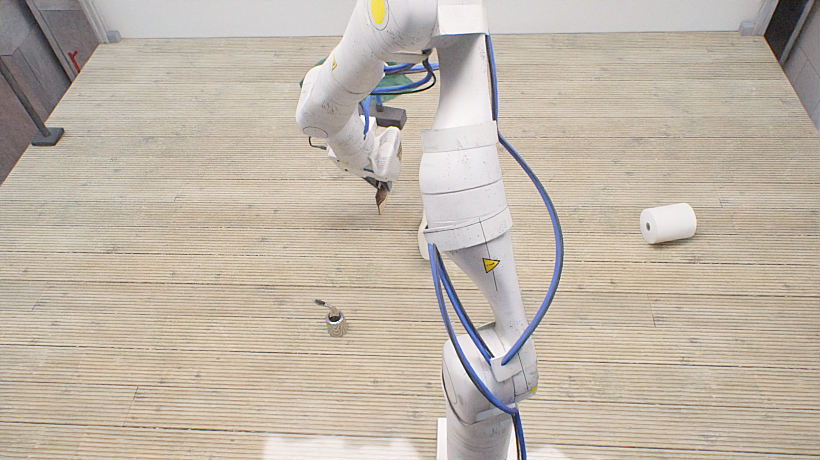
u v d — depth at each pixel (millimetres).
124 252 1277
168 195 1381
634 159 1377
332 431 1001
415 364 1072
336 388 1051
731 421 977
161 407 1045
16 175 1452
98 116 1585
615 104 1506
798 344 1059
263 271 1225
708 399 1003
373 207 1323
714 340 1072
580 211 1284
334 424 1009
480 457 822
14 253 1291
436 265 658
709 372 1034
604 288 1155
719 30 1689
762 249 1195
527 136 1447
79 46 2131
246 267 1234
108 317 1172
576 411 1001
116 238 1304
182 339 1131
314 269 1221
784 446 948
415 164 1404
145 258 1263
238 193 1373
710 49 1634
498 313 700
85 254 1279
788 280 1145
